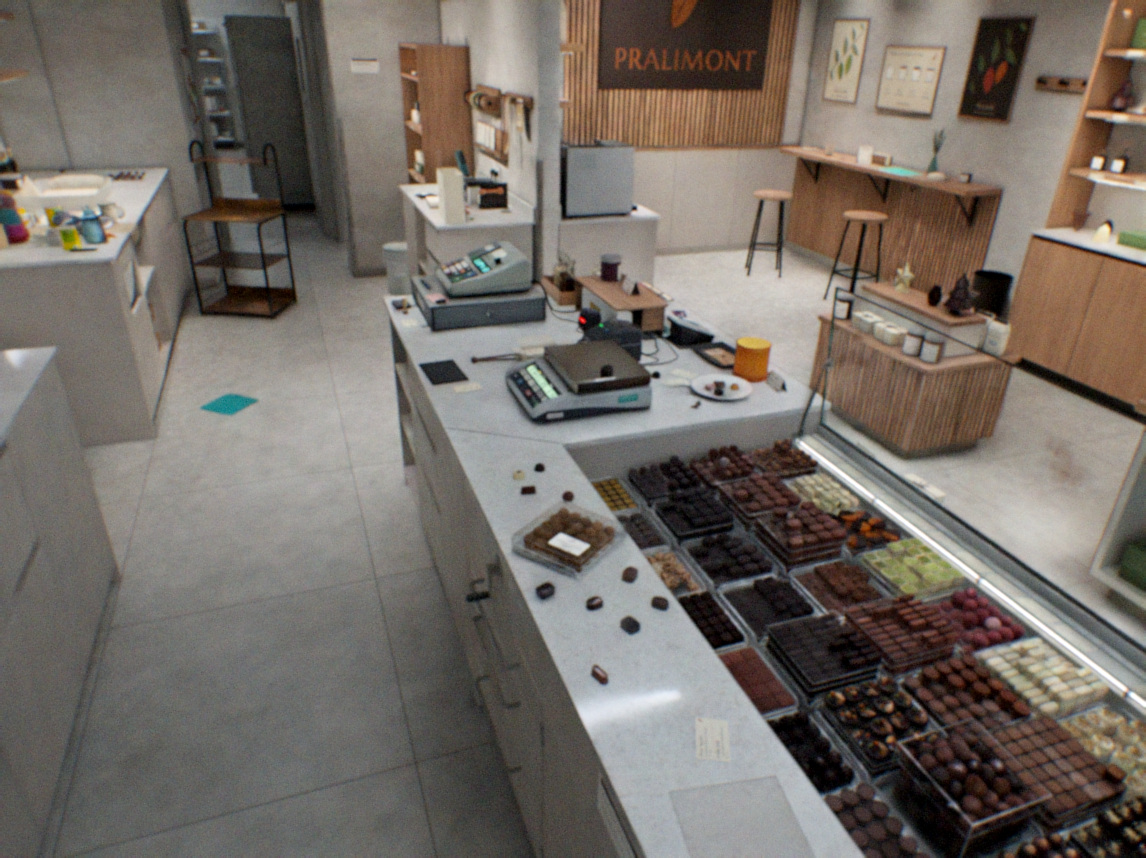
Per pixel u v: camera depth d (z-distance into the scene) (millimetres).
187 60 6510
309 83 7275
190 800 2102
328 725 2340
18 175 4854
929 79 5910
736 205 7531
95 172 5510
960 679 1478
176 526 3251
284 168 8604
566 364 2287
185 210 5935
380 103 6078
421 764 2223
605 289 2936
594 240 4564
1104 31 4354
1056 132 5021
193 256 5490
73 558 2433
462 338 2806
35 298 3499
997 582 1752
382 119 6133
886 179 6453
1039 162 5162
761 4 6733
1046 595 1704
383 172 6306
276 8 12777
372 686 2483
